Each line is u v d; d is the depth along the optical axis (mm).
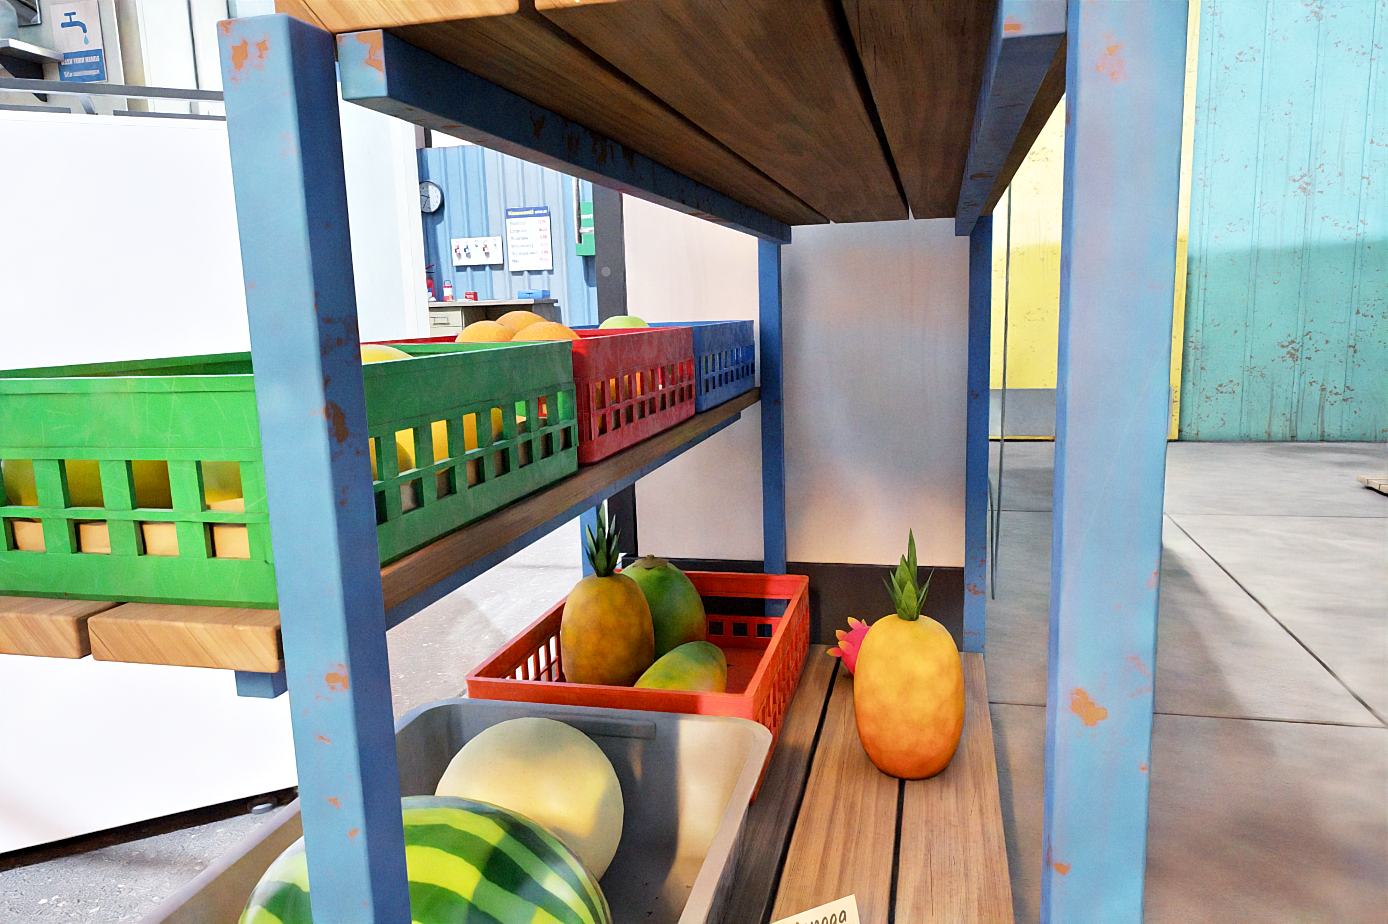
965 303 1411
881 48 426
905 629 1038
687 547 1578
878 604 1519
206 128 1204
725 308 1496
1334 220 4151
